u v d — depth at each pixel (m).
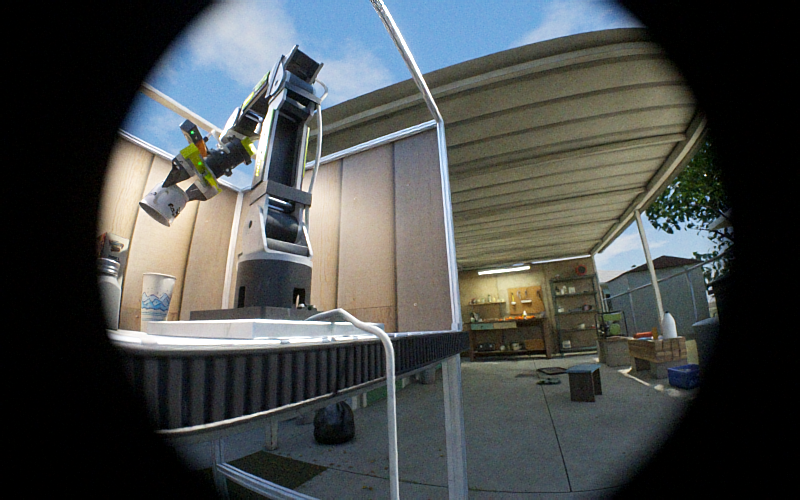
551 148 2.592
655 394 2.178
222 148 0.584
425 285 0.837
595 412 2.034
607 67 1.673
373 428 2.103
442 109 2.102
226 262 1.223
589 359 4.979
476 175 2.885
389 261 0.908
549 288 6.621
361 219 0.997
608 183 3.251
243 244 0.369
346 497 1.125
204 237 1.139
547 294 6.607
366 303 0.902
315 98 0.460
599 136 2.421
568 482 1.106
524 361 5.652
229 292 1.195
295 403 0.182
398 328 0.837
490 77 1.717
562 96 1.958
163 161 0.997
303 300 0.344
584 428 1.742
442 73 1.780
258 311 0.259
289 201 0.431
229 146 0.598
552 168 2.937
